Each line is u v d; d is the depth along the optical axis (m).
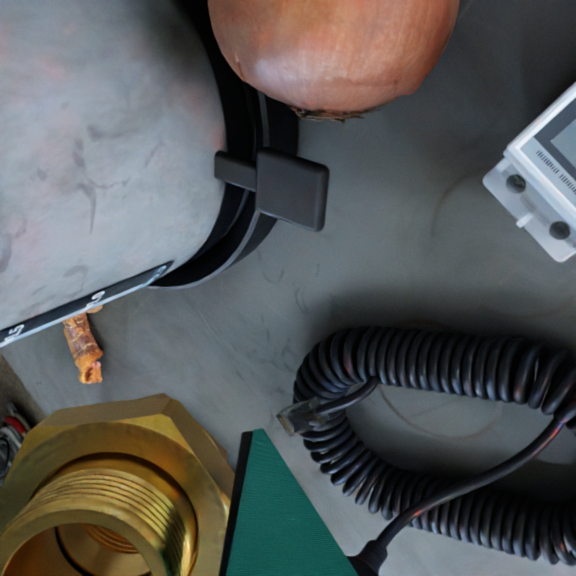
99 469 0.102
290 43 0.184
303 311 0.326
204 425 0.411
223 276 0.347
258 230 0.297
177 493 0.107
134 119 0.230
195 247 0.291
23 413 0.637
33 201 0.208
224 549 0.089
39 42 0.210
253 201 0.287
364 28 0.180
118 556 0.124
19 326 0.234
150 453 0.108
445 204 0.261
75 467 0.104
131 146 0.230
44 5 0.215
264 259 0.326
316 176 0.238
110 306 0.414
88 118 0.217
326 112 0.207
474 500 0.294
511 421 0.286
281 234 0.314
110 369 0.444
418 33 0.187
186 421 0.116
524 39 0.221
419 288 0.284
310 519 0.088
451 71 0.238
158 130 0.237
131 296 0.398
